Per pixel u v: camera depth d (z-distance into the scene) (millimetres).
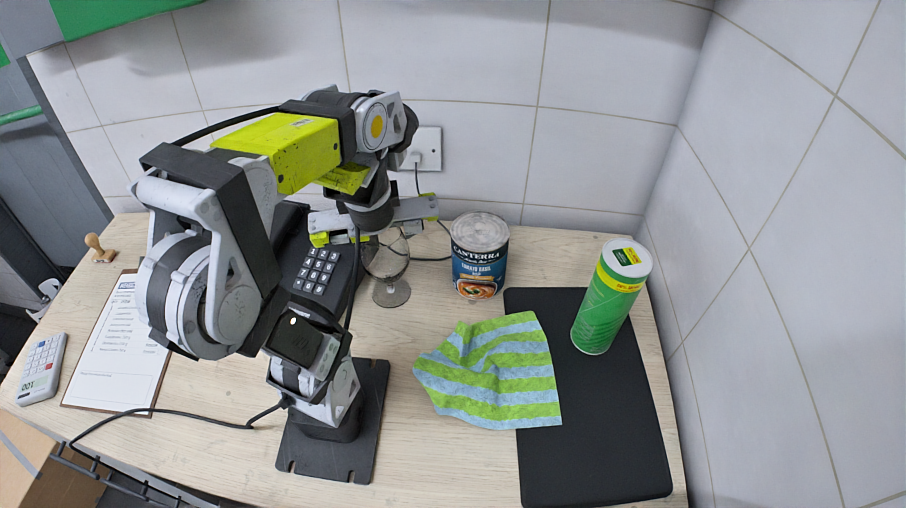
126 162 727
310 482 463
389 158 430
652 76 533
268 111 306
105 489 1027
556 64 544
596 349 574
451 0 486
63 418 480
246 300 247
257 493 448
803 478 266
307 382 387
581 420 520
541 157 672
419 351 594
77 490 908
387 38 535
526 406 531
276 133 269
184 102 619
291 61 566
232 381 552
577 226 781
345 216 493
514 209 766
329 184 360
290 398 461
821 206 281
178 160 213
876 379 207
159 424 496
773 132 346
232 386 546
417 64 565
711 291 483
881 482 182
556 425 516
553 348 595
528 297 658
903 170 187
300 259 649
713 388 452
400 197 768
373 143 345
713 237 483
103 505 989
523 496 455
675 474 463
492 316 635
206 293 221
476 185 732
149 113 634
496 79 574
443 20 510
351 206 434
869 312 222
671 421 513
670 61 509
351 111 306
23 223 1128
